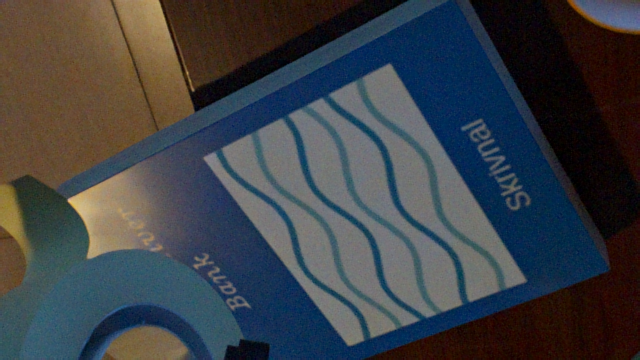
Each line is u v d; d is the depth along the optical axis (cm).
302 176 40.9
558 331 47.1
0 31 126.4
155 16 122.2
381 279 43.6
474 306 43.9
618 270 44.5
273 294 44.9
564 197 39.9
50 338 15.4
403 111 38.5
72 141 134.9
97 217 43.7
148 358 18.3
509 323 47.2
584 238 41.0
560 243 41.3
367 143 39.5
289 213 42.1
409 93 38.0
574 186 42.2
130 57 126.0
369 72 37.7
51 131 134.4
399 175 40.2
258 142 40.2
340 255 43.1
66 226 16.9
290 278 44.2
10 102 132.5
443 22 36.1
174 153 41.1
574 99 39.8
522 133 38.4
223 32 40.1
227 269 44.4
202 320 18.2
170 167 41.5
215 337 18.3
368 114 38.8
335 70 37.9
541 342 47.6
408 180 40.3
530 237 41.3
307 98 38.7
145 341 17.9
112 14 122.8
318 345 46.5
